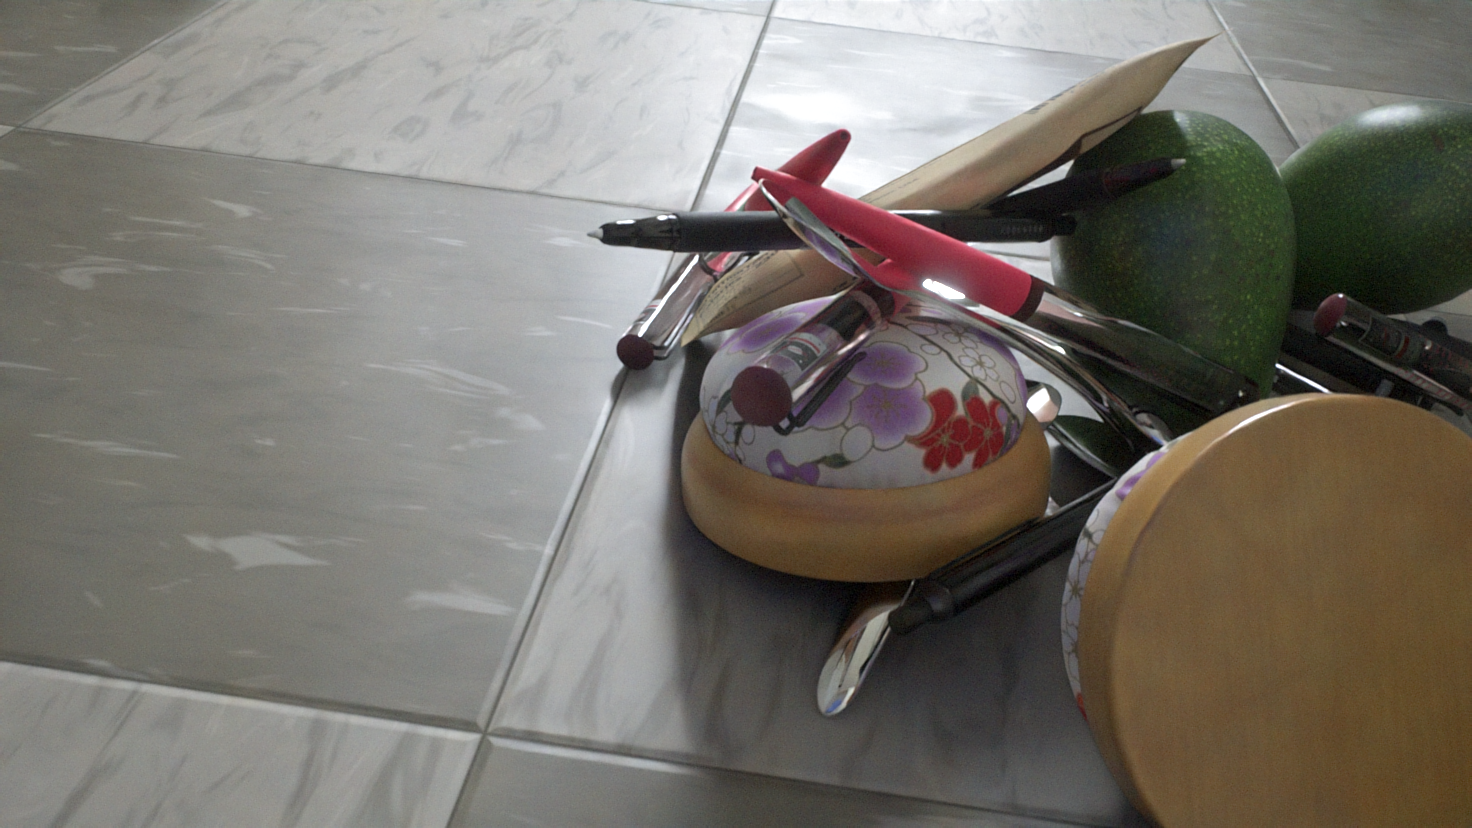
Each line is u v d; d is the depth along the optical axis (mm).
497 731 255
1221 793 221
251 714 253
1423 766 230
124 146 467
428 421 341
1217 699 220
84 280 386
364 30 596
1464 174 371
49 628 267
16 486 304
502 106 532
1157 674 217
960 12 705
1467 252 379
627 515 315
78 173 446
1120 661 215
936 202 327
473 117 519
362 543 298
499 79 557
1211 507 217
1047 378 387
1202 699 219
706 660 276
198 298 383
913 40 655
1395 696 228
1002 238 329
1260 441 219
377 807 237
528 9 643
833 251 258
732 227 287
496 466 327
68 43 549
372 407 344
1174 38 699
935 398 276
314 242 419
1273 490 220
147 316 372
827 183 494
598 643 277
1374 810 228
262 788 239
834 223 291
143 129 481
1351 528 224
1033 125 329
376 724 254
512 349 374
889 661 280
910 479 277
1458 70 695
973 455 280
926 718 267
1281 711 223
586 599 289
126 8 593
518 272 413
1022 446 294
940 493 277
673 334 372
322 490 313
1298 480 221
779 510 280
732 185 485
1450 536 228
